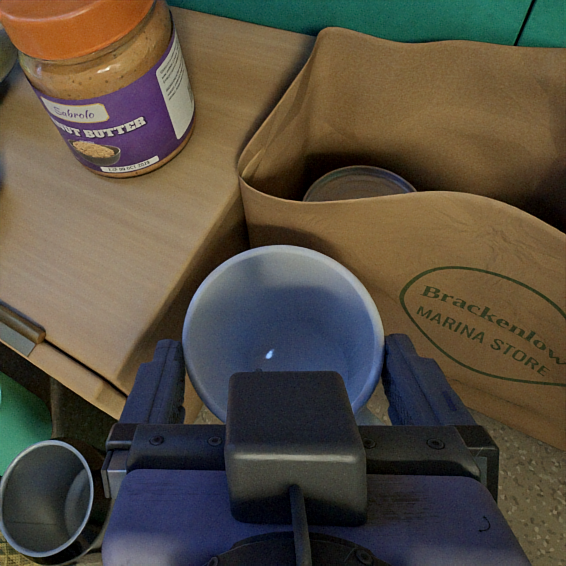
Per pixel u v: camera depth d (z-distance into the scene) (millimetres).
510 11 277
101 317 265
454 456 142
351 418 129
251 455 123
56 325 269
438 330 306
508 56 287
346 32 298
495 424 358
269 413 134
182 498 138
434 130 337
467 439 160
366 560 110
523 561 112
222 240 310
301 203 259
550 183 315
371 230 266
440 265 269
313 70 317
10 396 367
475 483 132
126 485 146
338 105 347
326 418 130
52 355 262
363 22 332
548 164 313
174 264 270
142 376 219
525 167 325
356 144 362
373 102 328
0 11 225
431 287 285
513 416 334
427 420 173
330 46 309
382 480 136
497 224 232
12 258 297
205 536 126
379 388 387
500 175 342
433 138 342
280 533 120
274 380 149
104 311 266
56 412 436
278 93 311
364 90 323
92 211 300
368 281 302
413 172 363
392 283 294
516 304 257
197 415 408
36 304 278
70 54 227
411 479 135
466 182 356
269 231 303
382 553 117
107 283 274
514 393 300
